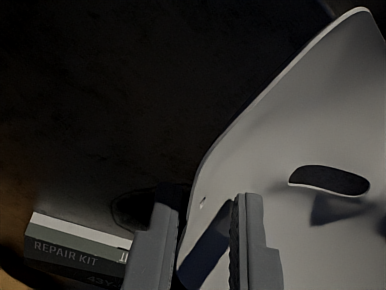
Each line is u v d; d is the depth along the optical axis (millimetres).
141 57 410
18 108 479
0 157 539
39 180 557
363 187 475
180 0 366
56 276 719
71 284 729
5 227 644
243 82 410
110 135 484
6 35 418
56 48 418
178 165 499
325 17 356
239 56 392
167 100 439
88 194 561
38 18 400
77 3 383
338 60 230
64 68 433
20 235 652
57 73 438
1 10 400
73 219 603
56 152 517
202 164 215
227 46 388
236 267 217
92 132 485
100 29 397
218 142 207
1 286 673
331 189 485
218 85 417
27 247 609
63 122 482
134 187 537
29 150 522
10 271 690
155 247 212
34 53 426
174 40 392
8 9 398
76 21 395
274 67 394
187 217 231
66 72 436
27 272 712
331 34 208
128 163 510
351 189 480
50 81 447
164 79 422
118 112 460
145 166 508
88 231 607
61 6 388
